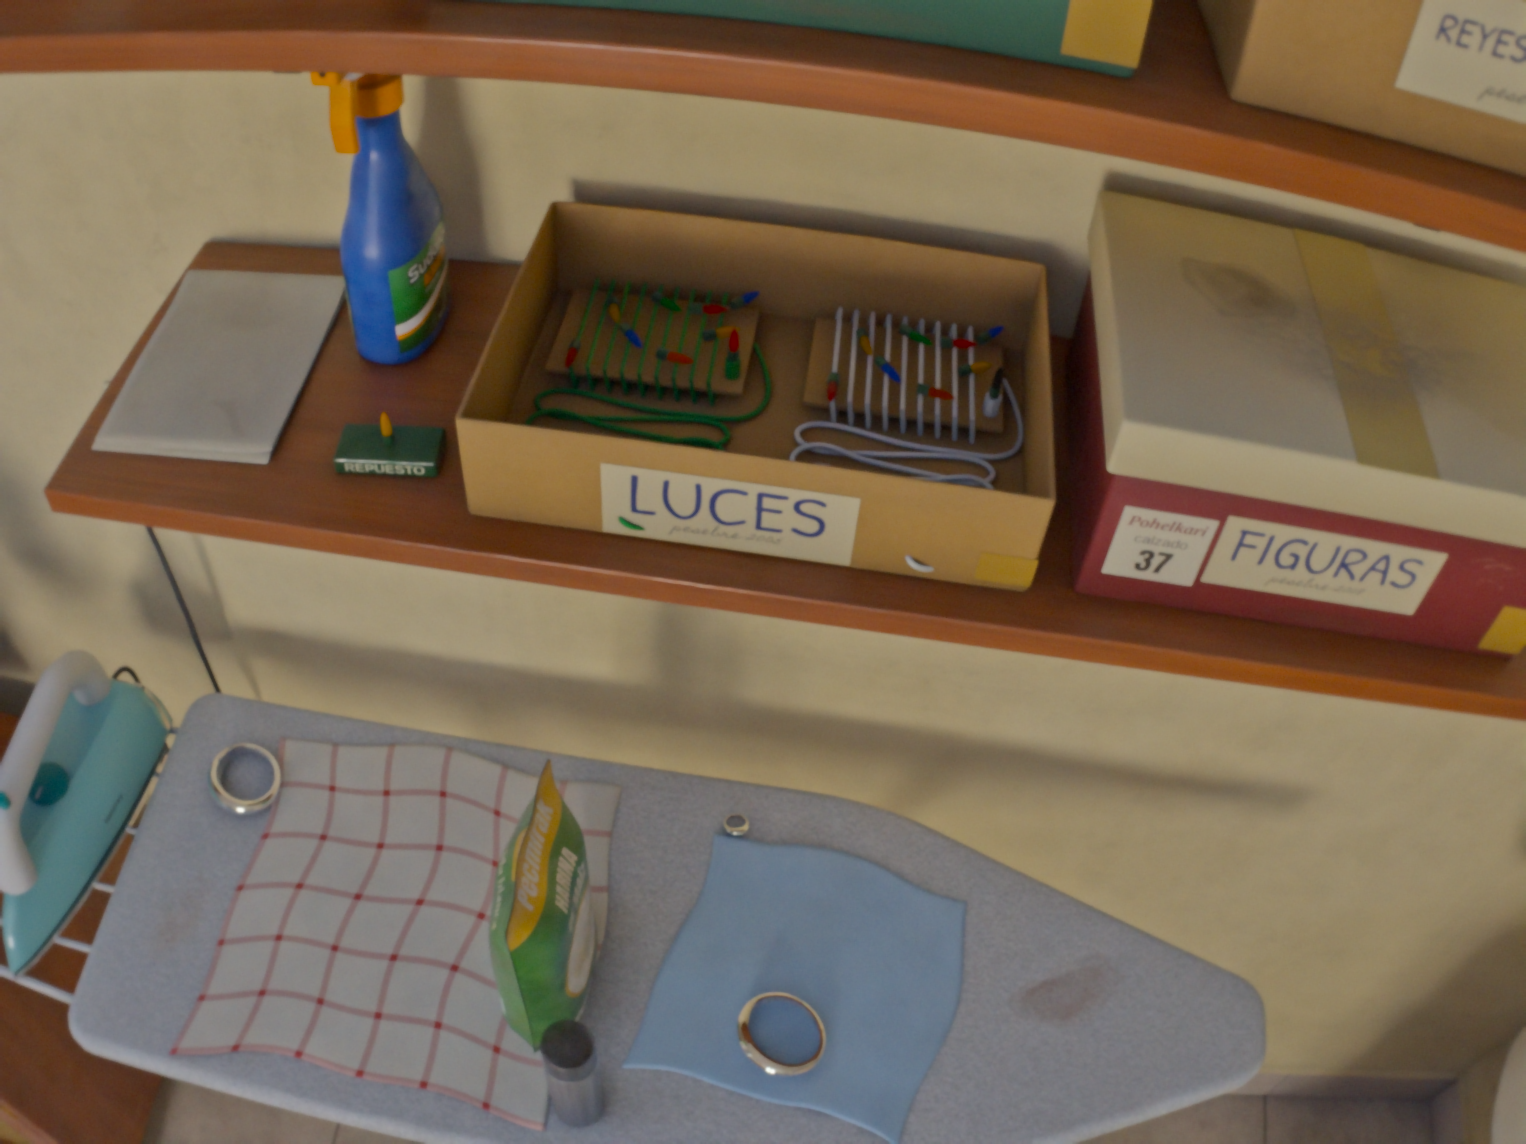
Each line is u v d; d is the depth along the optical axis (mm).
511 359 752
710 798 1124
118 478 726
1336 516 631
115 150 827
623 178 808
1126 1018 1005
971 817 1304
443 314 811
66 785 1019
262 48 482
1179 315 658
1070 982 1025
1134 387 618
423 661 1236
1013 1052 986
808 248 793
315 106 789
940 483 653
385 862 1066
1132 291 668
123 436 741
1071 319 839
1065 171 756
